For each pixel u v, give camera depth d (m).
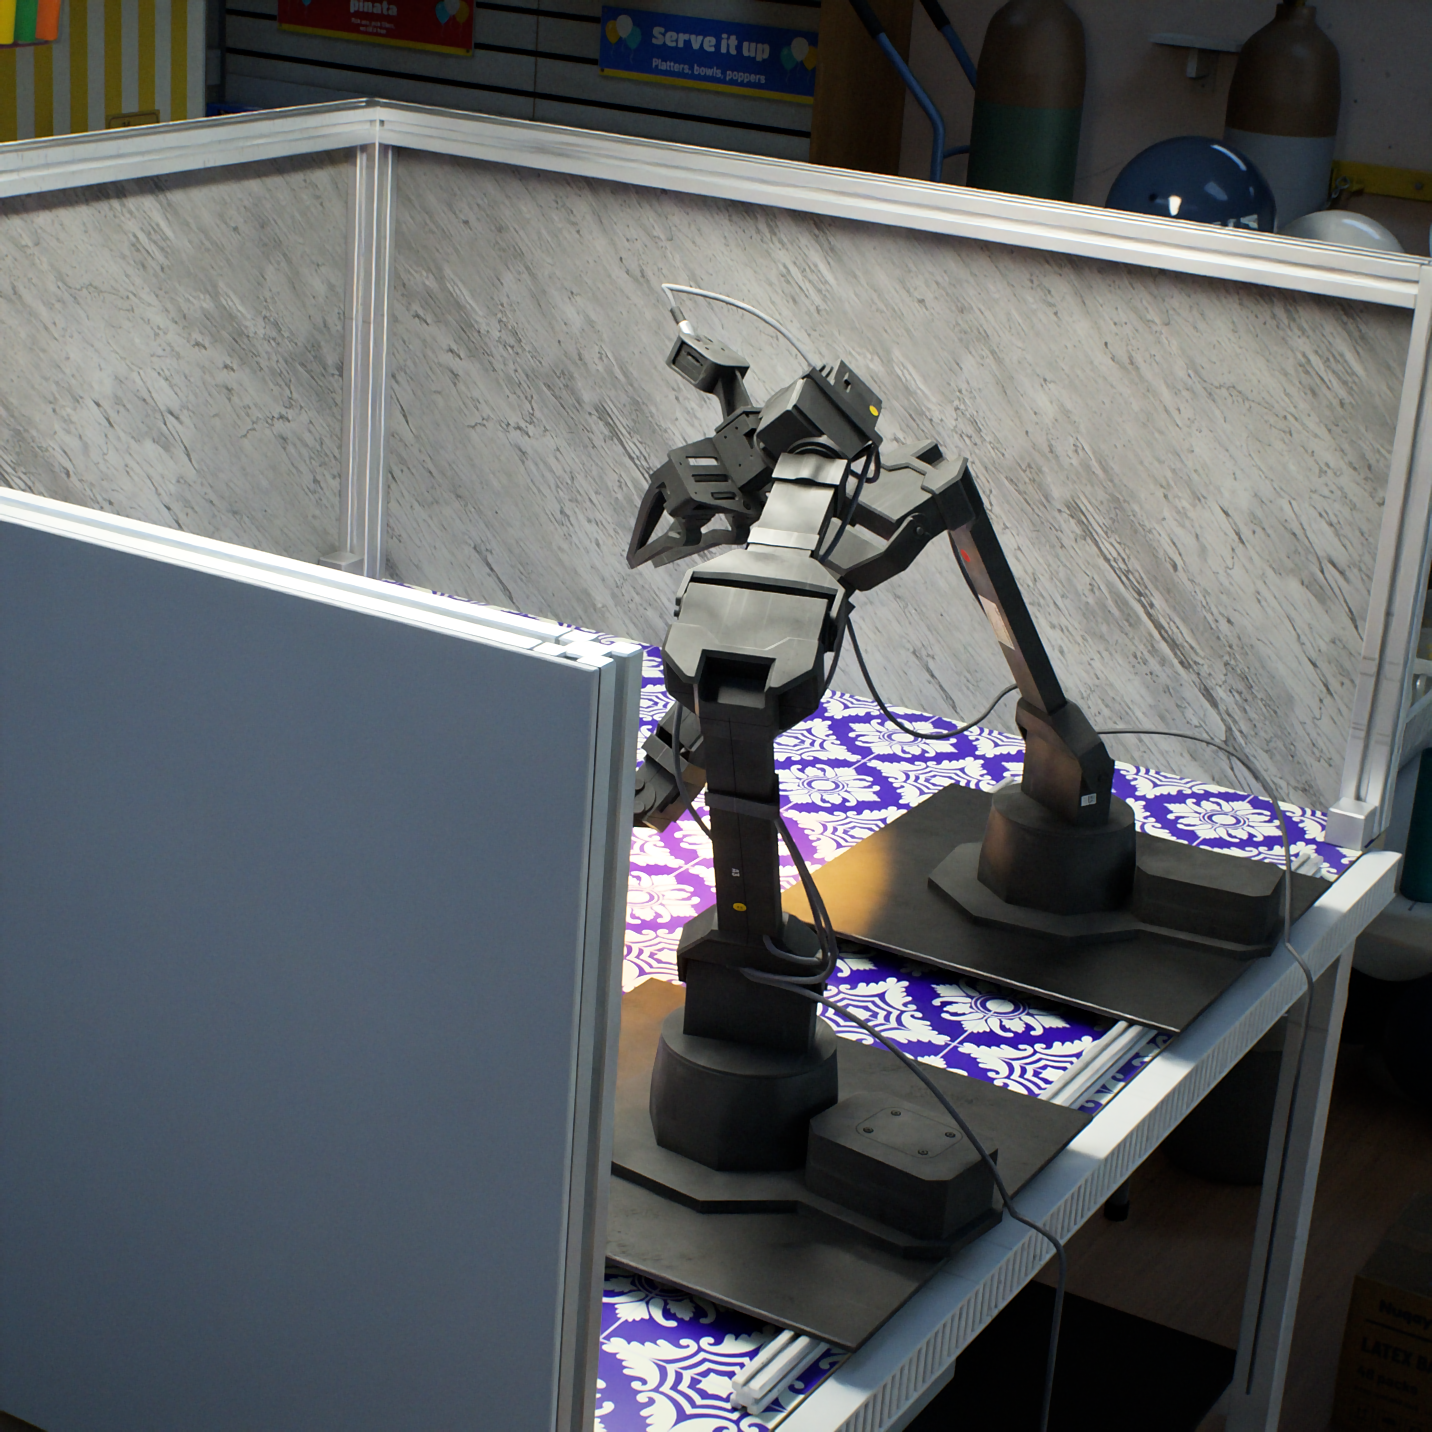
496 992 1.356
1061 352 2.733
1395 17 5.776
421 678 1.329
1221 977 2.269
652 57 6.661
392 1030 1.397
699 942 1.870
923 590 2.881
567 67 6.796
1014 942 2.308
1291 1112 2.332
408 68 7.033
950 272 2.772
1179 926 2.330
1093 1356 2.883
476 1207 1.399
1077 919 2.340
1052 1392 2.815
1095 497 2.755
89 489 2.815
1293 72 5.615
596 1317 1.430
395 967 1.385
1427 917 2.736
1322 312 2.590
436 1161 1.405
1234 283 2.626
